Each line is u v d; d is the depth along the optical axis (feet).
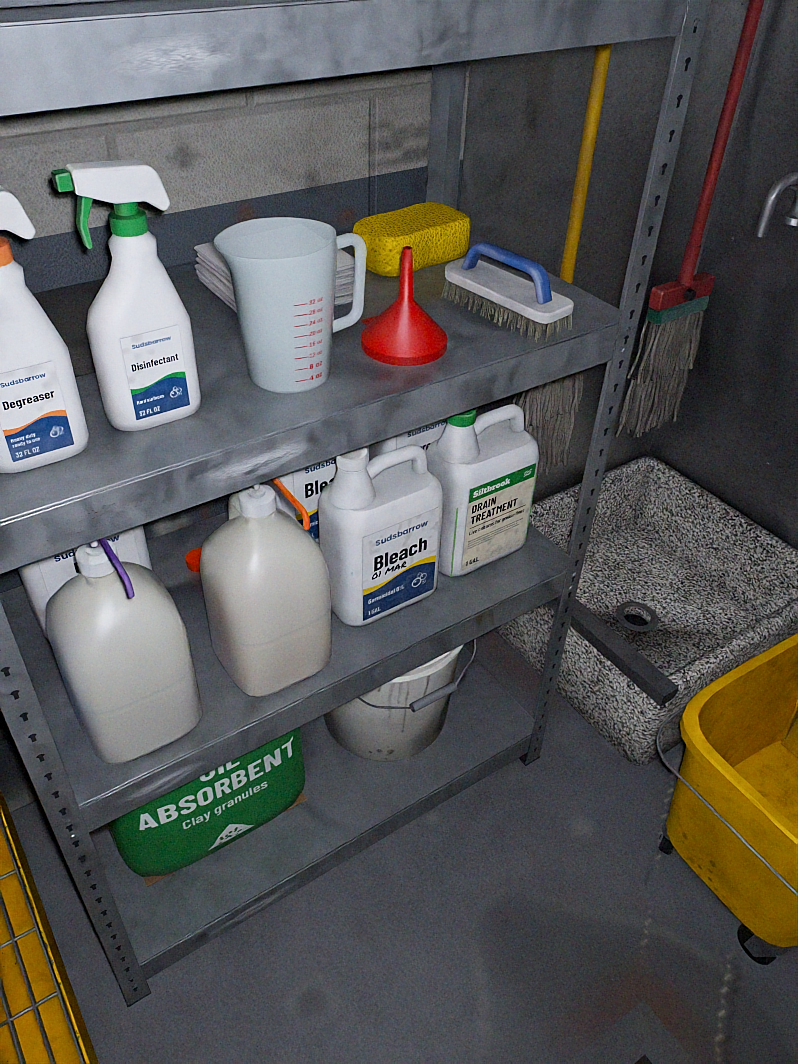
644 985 4.793
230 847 5.020
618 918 5.085
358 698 4.912
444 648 4.456
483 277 3.775
